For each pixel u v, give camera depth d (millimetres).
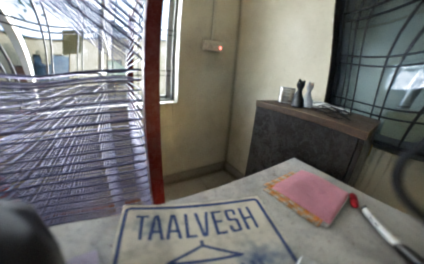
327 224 250
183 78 1318
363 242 207
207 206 313
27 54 798
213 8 1223
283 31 1028
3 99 227
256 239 240
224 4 1261
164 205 305
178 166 1574
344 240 214
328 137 454
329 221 251
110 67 4932
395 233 224
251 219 283
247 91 1448
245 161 1583
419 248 207
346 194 311
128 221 254
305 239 231
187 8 1127
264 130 690
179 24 1163
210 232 253
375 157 632
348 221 254
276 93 1182
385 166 592
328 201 301
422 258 181
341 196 309
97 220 241
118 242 209
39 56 3614
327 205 290
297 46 963
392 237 203
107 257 179
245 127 1530
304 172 424
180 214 287
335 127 426
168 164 1508
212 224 270
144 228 246
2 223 64
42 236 78
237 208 311
